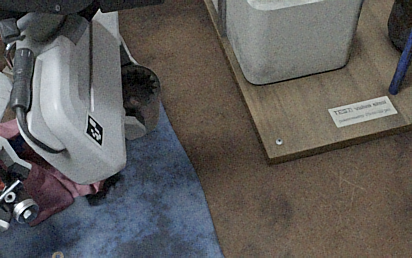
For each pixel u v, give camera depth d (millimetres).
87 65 341
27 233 553
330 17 594
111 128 333
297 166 606
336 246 541
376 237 546
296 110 636
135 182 594
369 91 654
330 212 567
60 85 296
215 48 733
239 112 658
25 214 448
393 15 665
